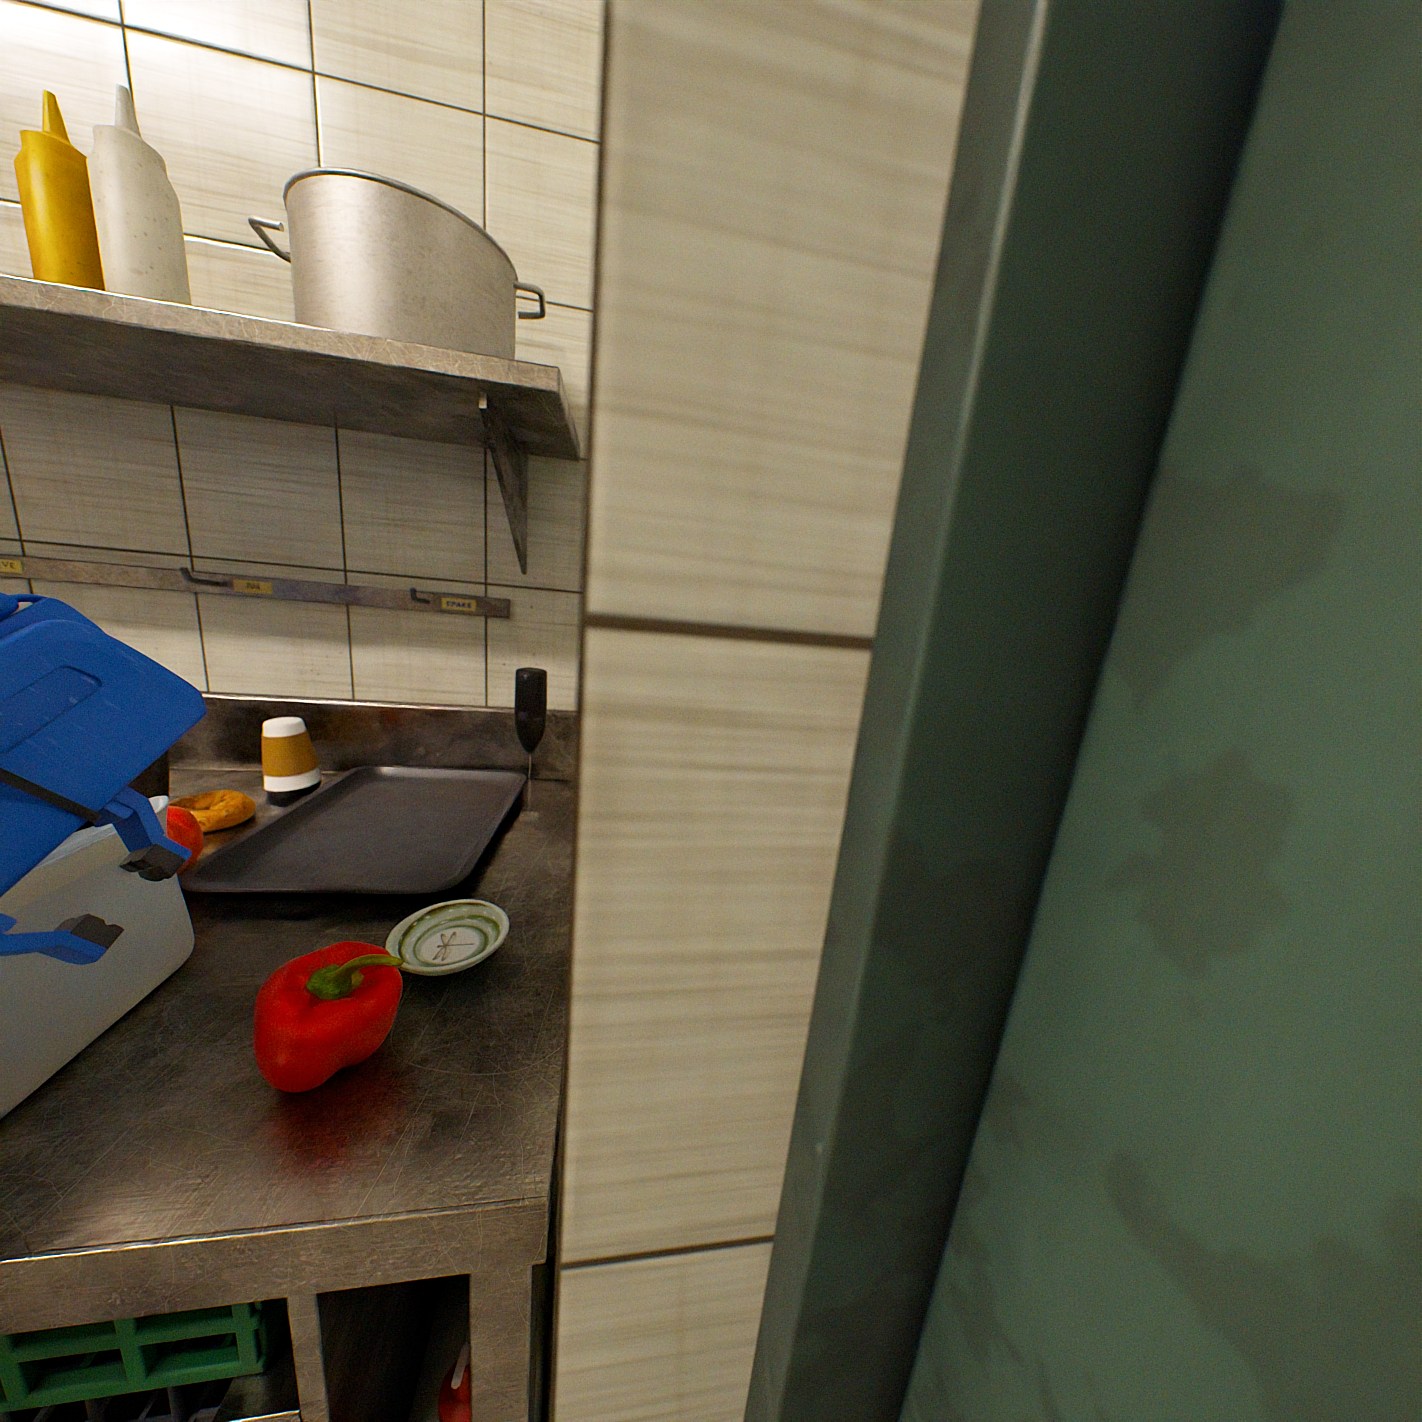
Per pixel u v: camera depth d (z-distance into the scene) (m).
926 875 0.118
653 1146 0.152
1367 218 0.070
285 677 0.783
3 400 0.655
